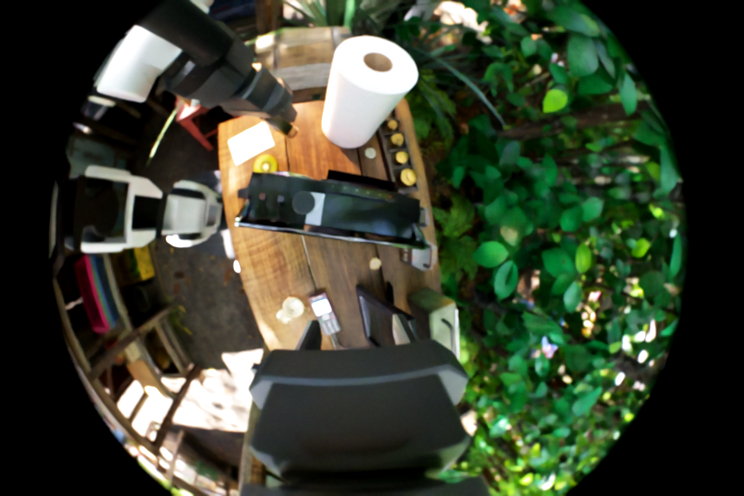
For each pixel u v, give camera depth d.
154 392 0.479
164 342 0.756
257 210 0.279
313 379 0.074
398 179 0.444
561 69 0.243
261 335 1.143
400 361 0.085
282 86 0.187
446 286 1.333
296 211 0.293
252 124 0.365
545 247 0.971
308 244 0.434
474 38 0.672
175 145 0.831
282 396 0.064
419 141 1.257
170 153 0.826
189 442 0.859
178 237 0.410
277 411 0.055
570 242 0.558
